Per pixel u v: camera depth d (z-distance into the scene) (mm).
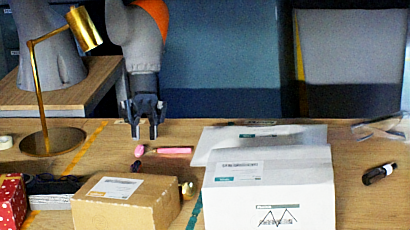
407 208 1797
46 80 2622
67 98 2553
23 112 2543
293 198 1659
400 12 3854
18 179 1896
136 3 2156
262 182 1673
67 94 2586
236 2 3685
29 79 2635
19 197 1868
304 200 1658
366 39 3952
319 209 1663
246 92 3846
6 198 1811
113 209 1756
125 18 2110
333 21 3944
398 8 3843
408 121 2233
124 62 2168
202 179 2019
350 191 1896
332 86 4102
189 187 1921
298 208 1666
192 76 3869
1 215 1808
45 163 2181
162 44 2174
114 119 2427
